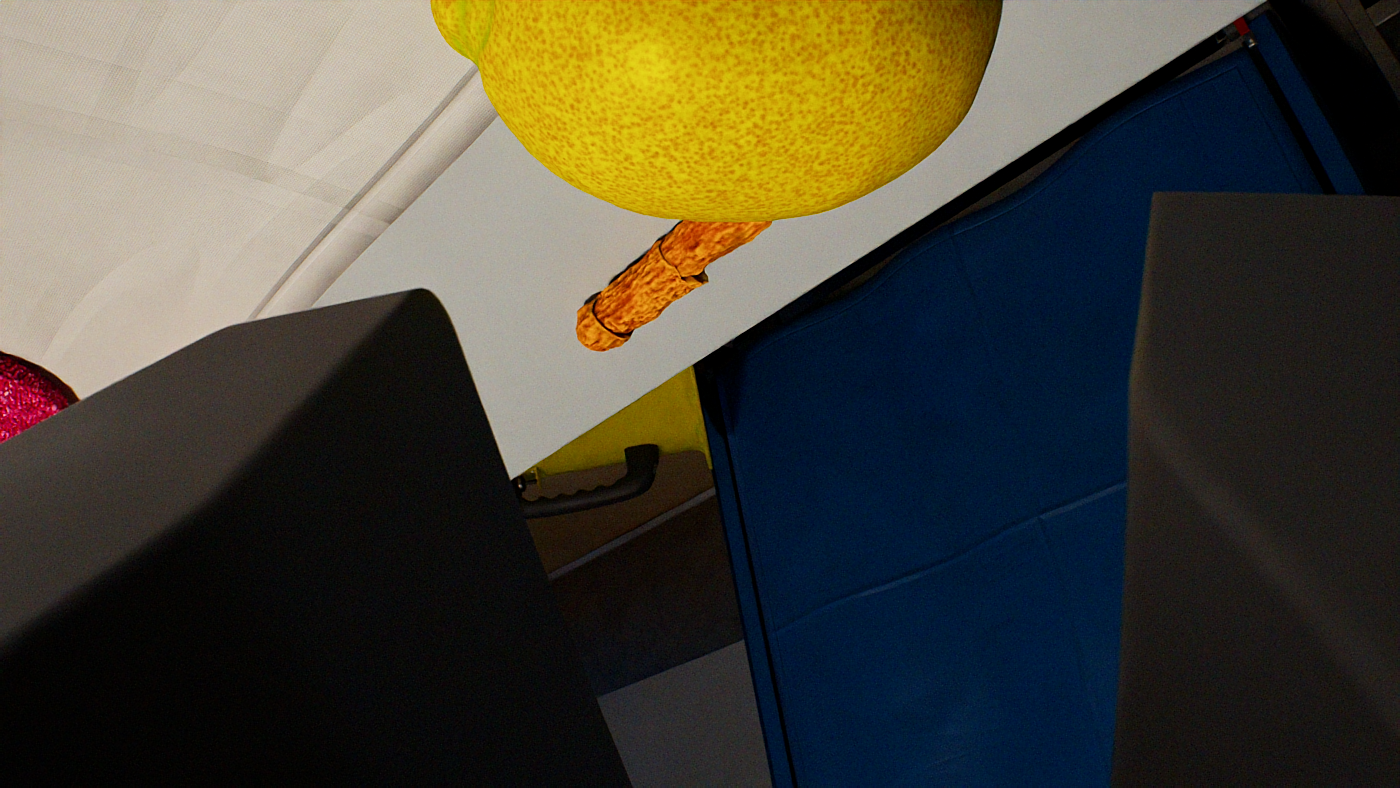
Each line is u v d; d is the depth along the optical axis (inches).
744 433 69.34
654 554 113.81
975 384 58.17
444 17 7.08
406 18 8.92
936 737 55.14
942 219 76.28
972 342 58.97
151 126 9.32
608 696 113.69
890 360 63.37
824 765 59.37
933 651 56.88
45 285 10.92
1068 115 11.71
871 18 6.45
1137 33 10.68
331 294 12.20
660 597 111.77
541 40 6.57
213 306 11.89
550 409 15.55
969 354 58.88
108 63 8.56
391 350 1.98
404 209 11.11
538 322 13.51
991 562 55.42
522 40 6.66
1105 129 55.64
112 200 10.03
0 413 12.38
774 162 6.93
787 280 13.69
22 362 12.05
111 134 9.28
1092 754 48.70
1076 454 53.85
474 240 11.84
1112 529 51.55
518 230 11.84
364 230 11.27
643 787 107.24
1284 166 49.25
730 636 104.18
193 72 8.89
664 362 14.95
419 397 2.08
